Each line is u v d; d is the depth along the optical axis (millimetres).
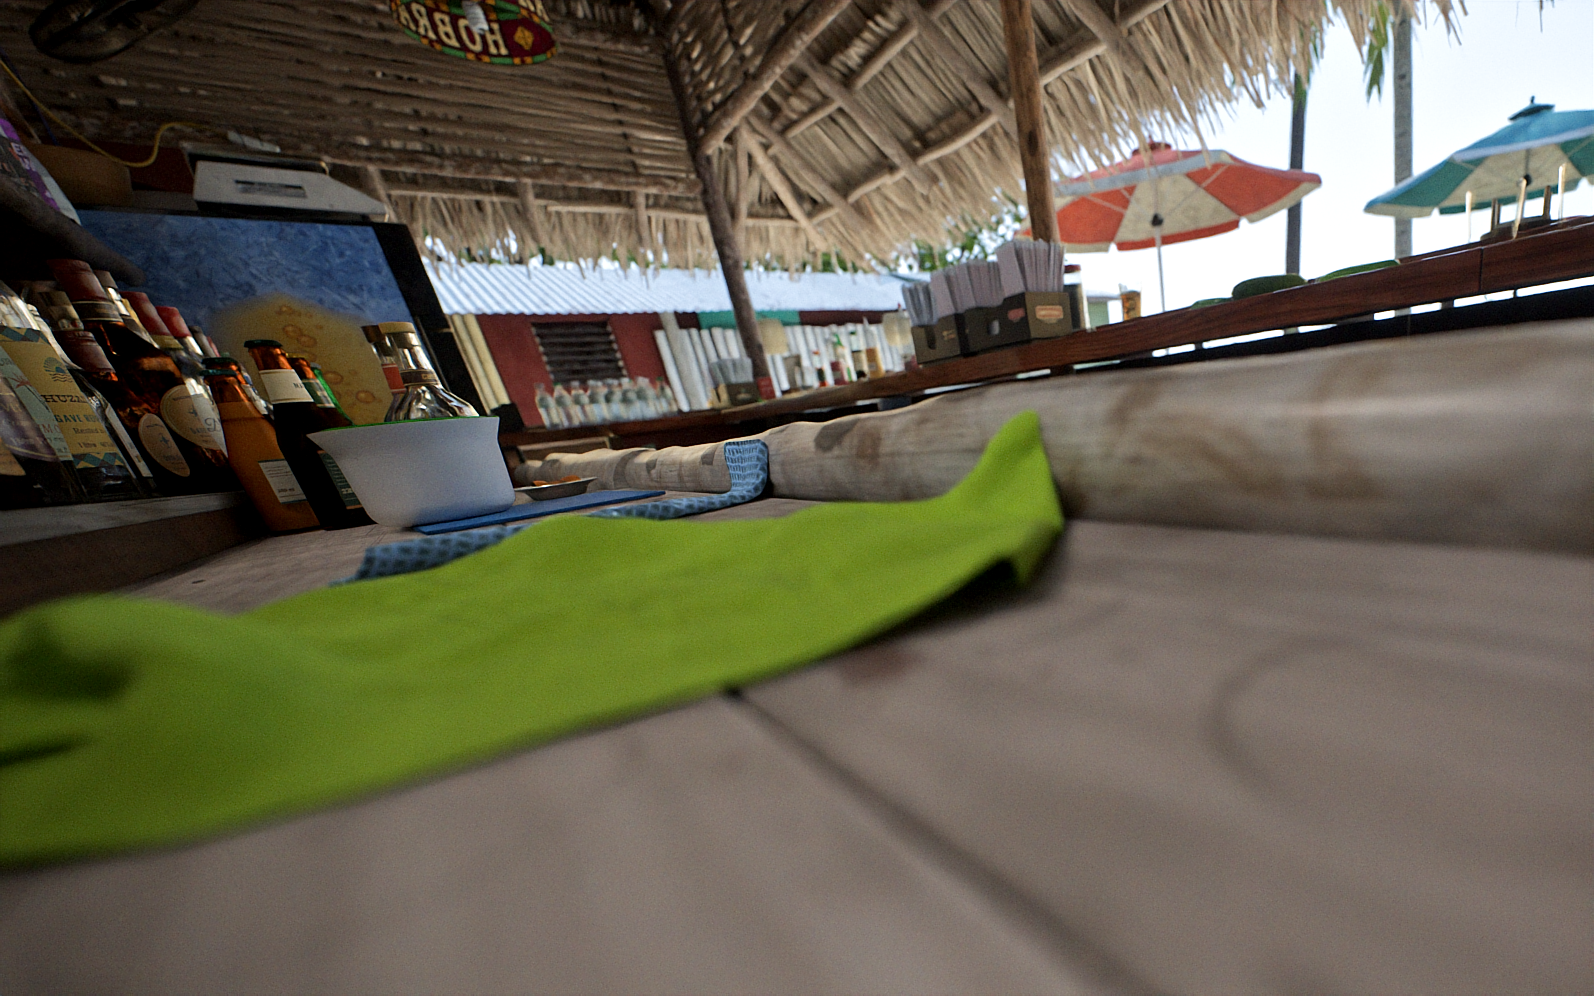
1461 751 93
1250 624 149
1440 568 171
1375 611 148
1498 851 74
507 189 3399
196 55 2503
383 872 96
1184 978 63
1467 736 96
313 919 88
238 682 137
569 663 176
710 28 2895
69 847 108
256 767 127
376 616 264
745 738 124
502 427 3036
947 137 3279
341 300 1751
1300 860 76
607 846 96
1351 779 90
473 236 3453
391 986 75
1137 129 2814
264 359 1674
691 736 128
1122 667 135
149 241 1529
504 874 92
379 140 3011
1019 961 67
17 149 1209
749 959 72
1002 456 303
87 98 2485
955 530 268
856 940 73
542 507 740
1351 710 108
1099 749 105
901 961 69
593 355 6662
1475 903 68
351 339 1774
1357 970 62
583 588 275
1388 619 142
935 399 392
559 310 5227
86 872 107
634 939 77
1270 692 117
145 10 2002
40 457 524
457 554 396
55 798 113
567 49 2992
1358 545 201
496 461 731
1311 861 76
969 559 193
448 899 89
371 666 193
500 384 5564
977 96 3022
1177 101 2686
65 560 452
